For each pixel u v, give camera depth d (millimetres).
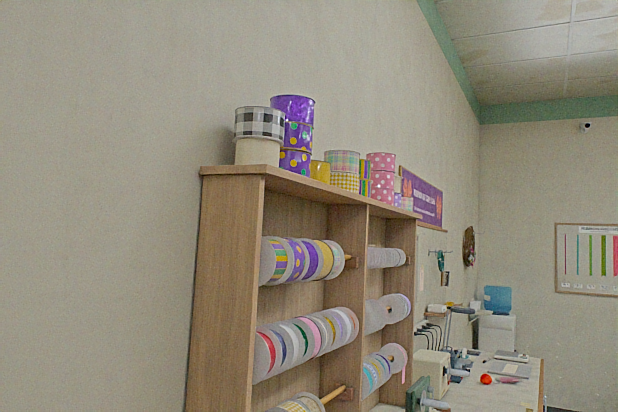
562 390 4592
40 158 693
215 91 1058
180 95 957
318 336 1176
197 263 985
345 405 1455
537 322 4758
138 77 859
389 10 2233
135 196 852
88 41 766
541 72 4234
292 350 1055
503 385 2396
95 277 776
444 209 3414
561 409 4574
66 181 730
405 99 2479
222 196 977
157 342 898
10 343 653
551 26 3371
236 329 924
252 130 994
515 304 4867
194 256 993
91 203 770
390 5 2248
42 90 696
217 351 937
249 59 1179
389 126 2225
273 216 1252
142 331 865
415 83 2670
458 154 3965
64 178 727
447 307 2720
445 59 3469
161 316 908
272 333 1022
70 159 736
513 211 4982
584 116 4795
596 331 4528
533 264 4838
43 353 696
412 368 1999
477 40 3665
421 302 2713
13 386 657
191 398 951
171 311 932
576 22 3295
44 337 697
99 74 785
